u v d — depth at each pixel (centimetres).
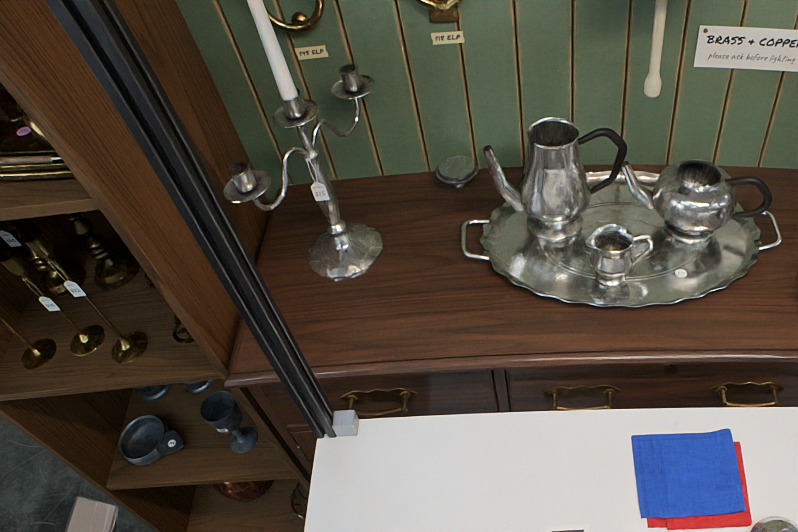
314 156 87.0
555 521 85.0
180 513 169.7
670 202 97.5
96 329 107.7
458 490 86.8
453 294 101.6
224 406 134.0
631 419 91.0
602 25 90.1
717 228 100.3
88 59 39.8
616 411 91.5
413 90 99.5
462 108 102.6
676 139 109.9
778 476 87.7
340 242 102.1
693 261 104.2
